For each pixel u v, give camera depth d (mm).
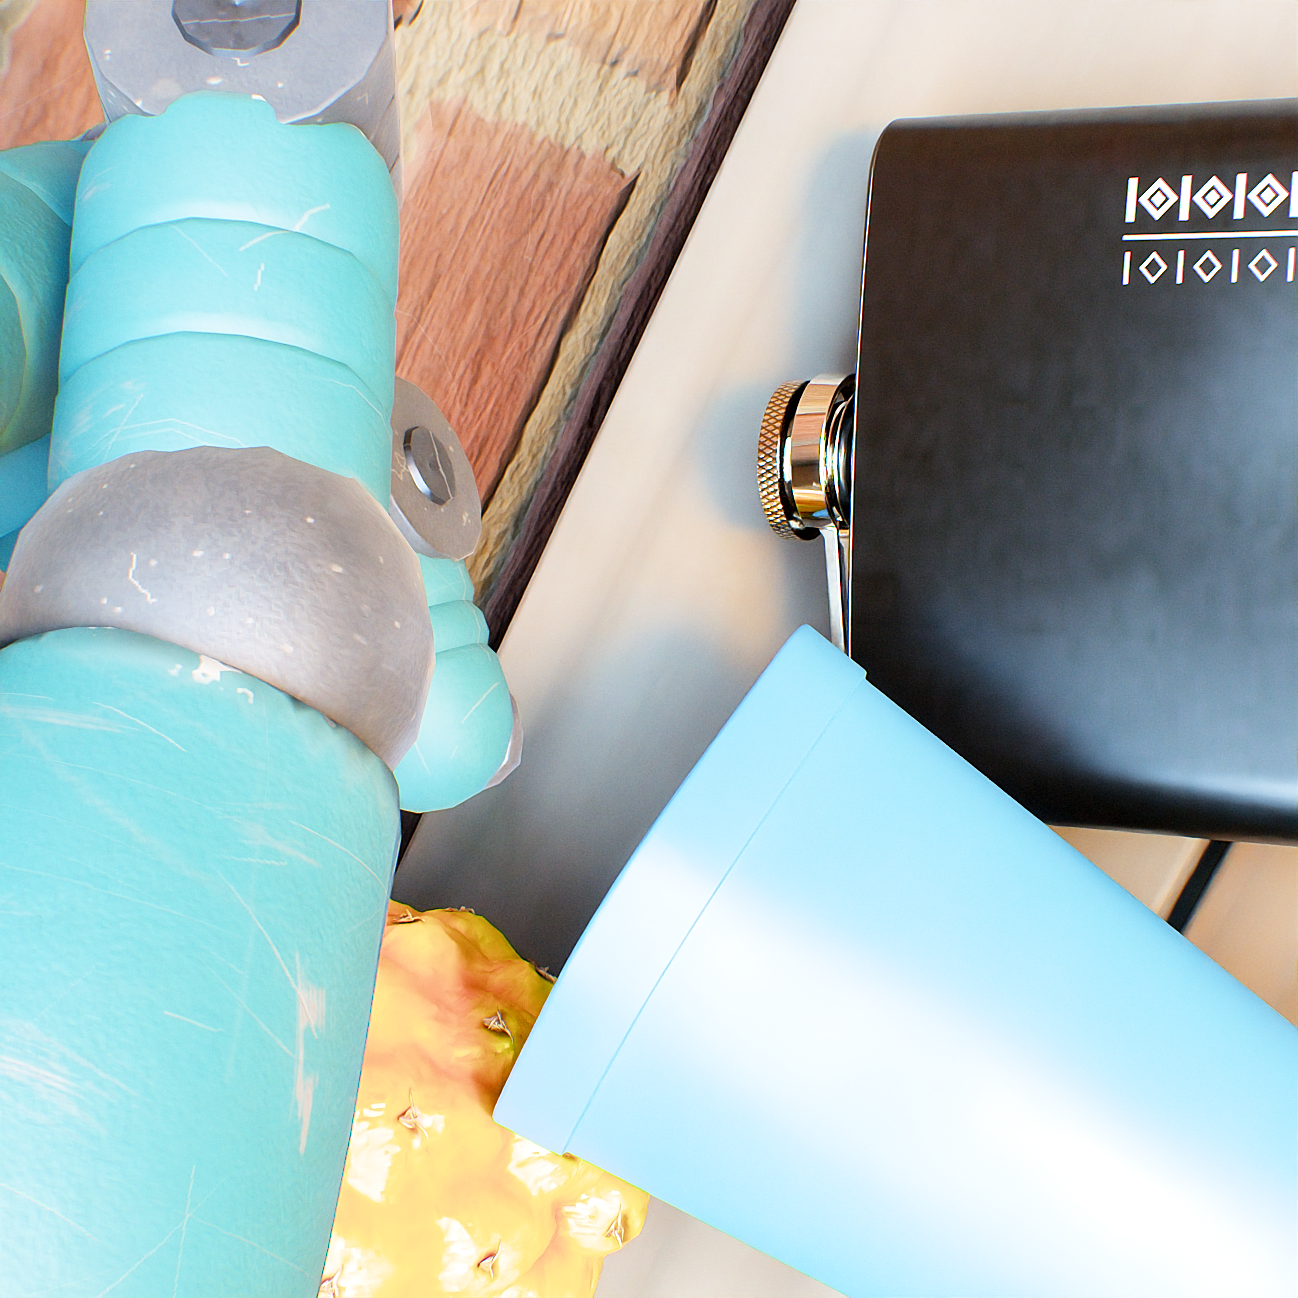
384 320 132
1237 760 302
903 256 320
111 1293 100
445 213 337
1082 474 308
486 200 343
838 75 349
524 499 397
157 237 127
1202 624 302
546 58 338
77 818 107
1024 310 312
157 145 130
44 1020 102
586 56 347
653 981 275
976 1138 275
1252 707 300
